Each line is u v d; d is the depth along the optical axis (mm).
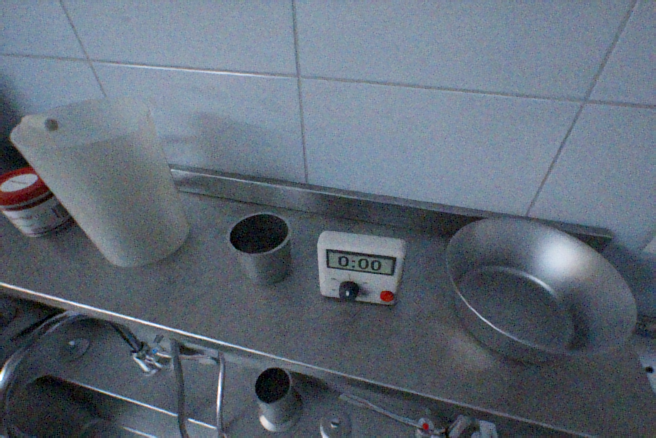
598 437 223
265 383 697
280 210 411
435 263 344
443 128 310
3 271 336
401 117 313
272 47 300
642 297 380
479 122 298
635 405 238
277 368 672
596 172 300
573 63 251
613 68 246
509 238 318
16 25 353
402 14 258
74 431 910
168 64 338
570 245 293
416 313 298
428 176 348
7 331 871
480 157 319
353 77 300
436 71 279
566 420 231
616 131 274
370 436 687
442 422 706
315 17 275
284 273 324
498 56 260
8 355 821
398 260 259
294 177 395
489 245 322
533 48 251
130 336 700
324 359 266
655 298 377
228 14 291
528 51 253
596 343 234
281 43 296
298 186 390
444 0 245
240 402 738
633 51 236
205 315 297
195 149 406
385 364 263
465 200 356
